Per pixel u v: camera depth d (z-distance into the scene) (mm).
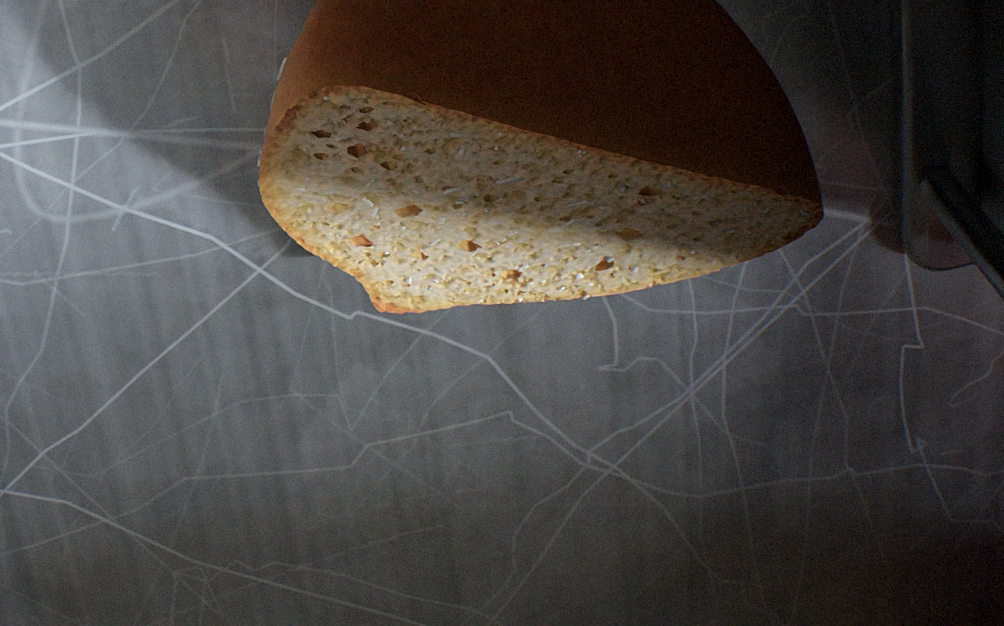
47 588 228
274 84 201
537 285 197
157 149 203
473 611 234
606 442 224
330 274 211
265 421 219
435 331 216
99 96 200
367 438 221
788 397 224
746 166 178
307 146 175
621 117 176
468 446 223
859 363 222
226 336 214
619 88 177
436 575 231
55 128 201
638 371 220
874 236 215
